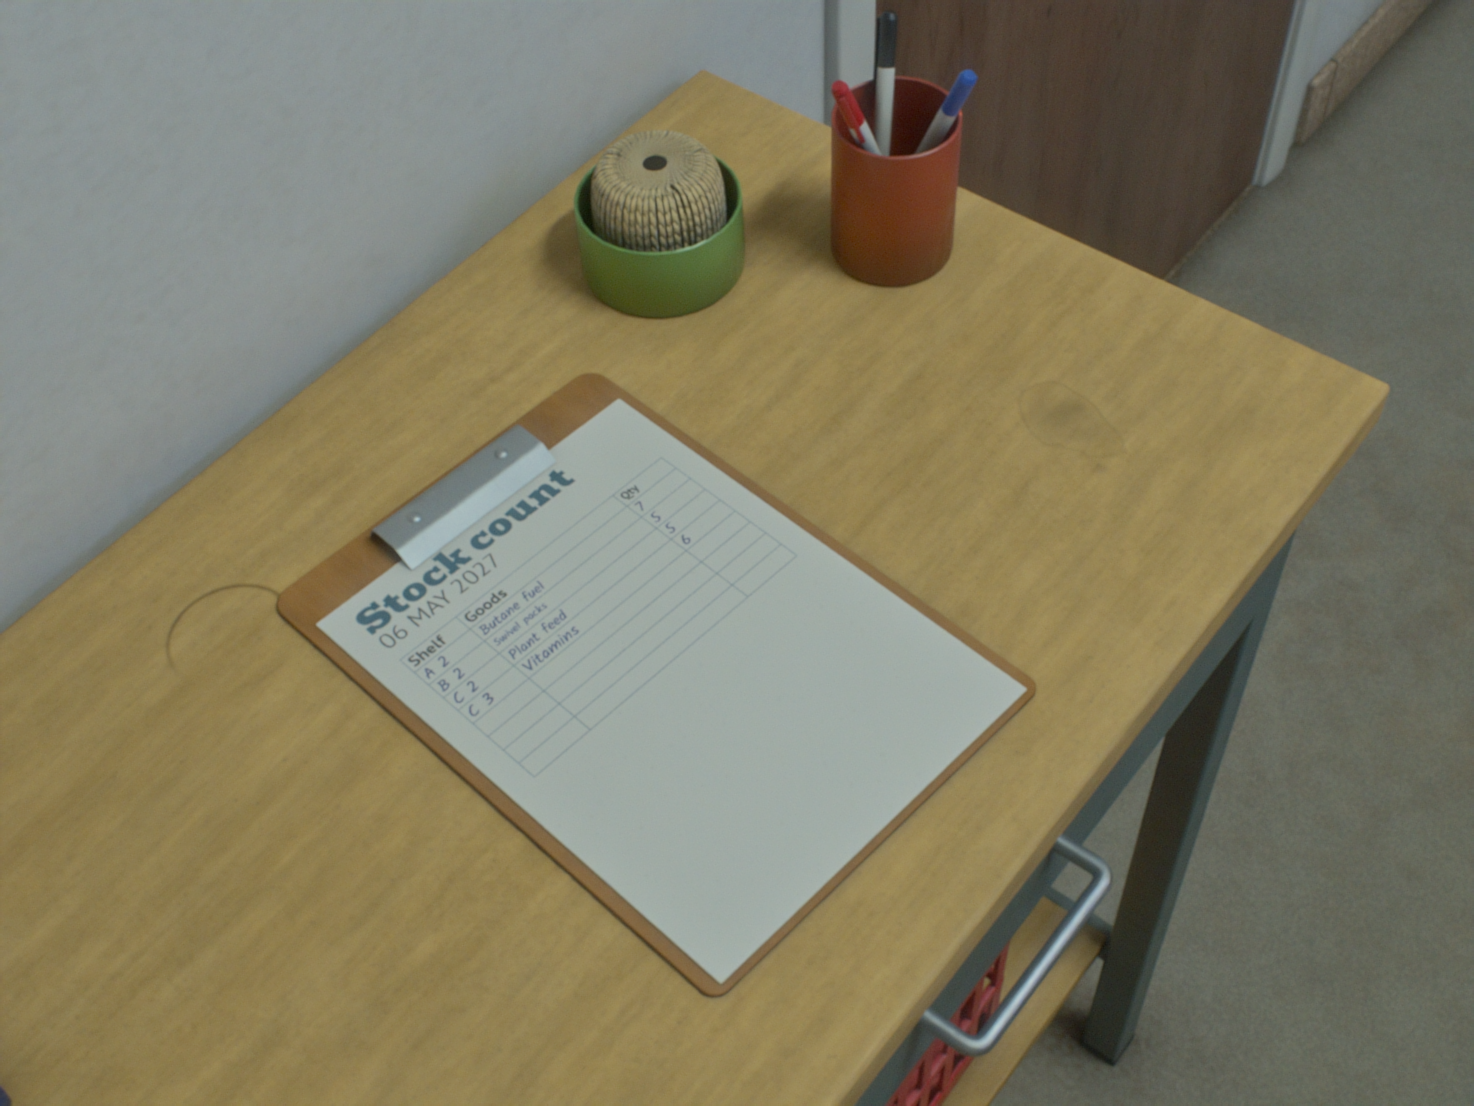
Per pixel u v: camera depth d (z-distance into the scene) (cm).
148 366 94.7
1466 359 218.7
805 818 84.4
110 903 83.4
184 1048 78.9
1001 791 85.4
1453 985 170.0
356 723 89.0
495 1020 79.2
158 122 87.5
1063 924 91.0
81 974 81.3
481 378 103.0
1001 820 84.4
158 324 93.9
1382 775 184.0
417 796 86.3
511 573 93.8
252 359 100.8
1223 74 208.7
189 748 88.4
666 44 117.9
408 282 108.5
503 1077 77.6
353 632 91.8
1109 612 91.5
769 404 101.0
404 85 100.0
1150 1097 164.4
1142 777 184.8
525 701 88.9
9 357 87.1
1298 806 182.2
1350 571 199.9
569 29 109.2
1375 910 174.9
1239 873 177.8
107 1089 77.9
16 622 93.5
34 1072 78.5
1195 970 171.8
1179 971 171.8
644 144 103.4
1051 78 170.3
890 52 101.1
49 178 84.0
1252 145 230.6
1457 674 191.2
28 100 81.0
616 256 102.3
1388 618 195.9
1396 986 170.1
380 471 99.0
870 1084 87.2
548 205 111.8
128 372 93.8
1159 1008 169.6
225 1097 77.5
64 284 87.7
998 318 104.5
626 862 83.3
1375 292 226.2
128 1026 79.7
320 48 93.7
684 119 116.4
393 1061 78.2
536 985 80.2
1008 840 83.8
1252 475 96.6
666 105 117.4
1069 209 190.2
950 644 90.1
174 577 95.0
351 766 87.5
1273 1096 164.1
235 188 93.6
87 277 88.6
